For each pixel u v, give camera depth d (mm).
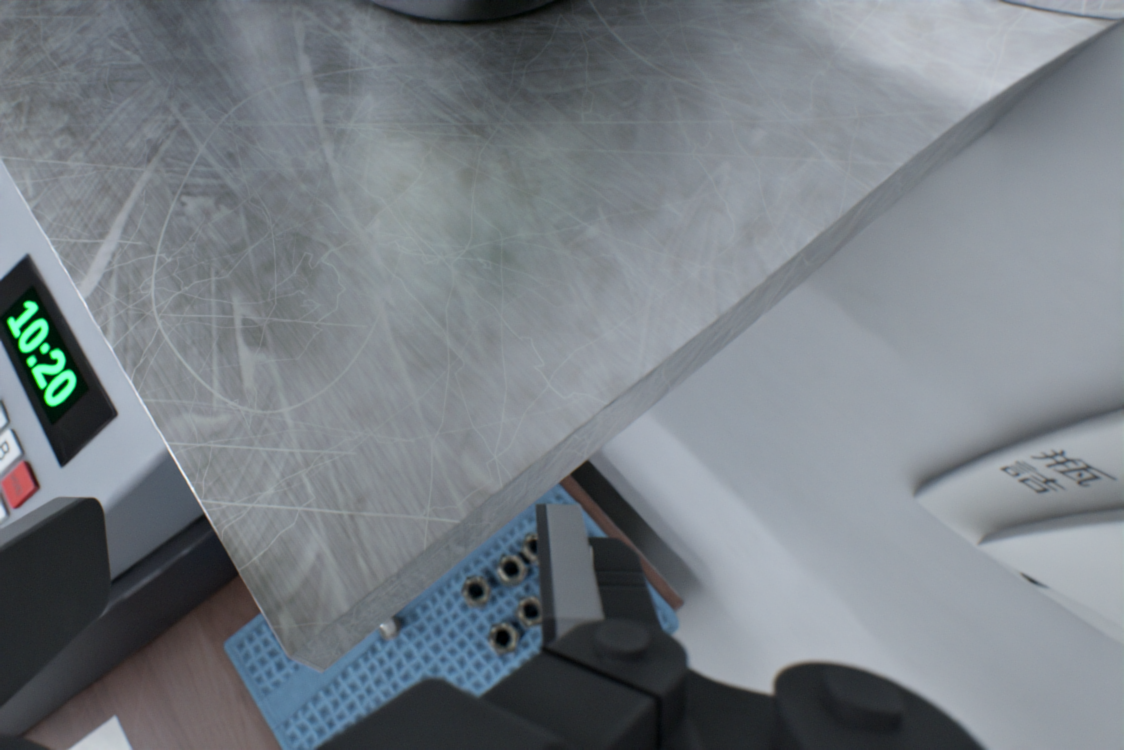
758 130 170
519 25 200
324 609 131
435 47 201
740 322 168
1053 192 196
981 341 235
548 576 88
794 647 476
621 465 554
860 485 326
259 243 175
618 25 195
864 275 259
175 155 194
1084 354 216
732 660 585
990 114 180
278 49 210
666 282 154
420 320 158
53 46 227
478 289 159
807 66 178
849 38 181
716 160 168
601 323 151
